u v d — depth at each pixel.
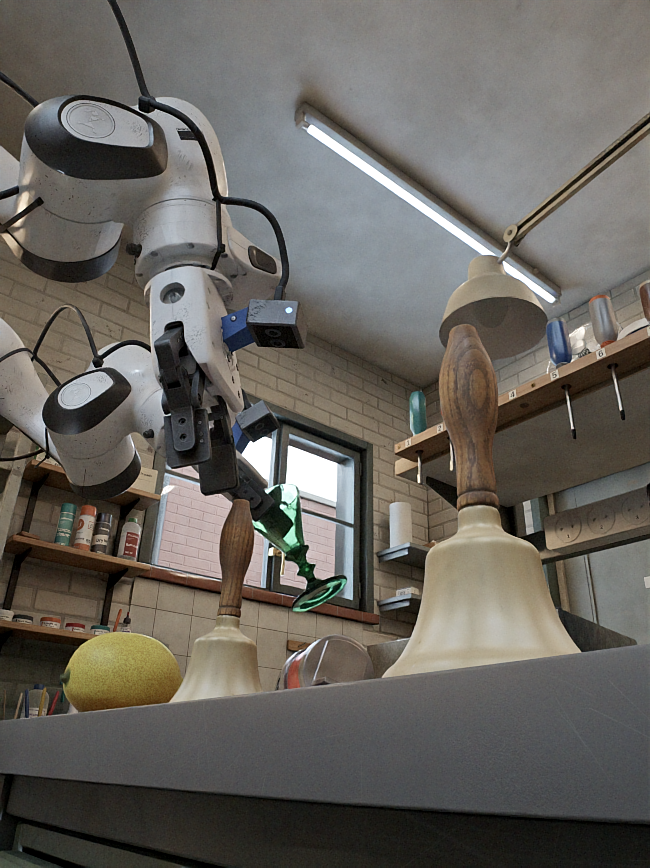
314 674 0.344
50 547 2.117
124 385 0.838
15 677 2.073
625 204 2.670
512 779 0.156
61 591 2.260
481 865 0.192
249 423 0.811
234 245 0.569
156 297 0.518
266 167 2.564
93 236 0.587
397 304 3.288
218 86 2.260
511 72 2.182
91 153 0.519
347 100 2.296
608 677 0.146
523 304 1.127
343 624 2.974
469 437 0.279
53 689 2.132
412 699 0.188
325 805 0.250
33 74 2.229
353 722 0.204
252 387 3.134
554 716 0.153
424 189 2.625
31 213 0.568
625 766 0.137
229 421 0.569
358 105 2.312
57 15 2.047
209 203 0.565
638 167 2.505
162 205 0.551
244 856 0.277
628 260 2.958
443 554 0.250
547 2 1.974
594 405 0.837
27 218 0.577
